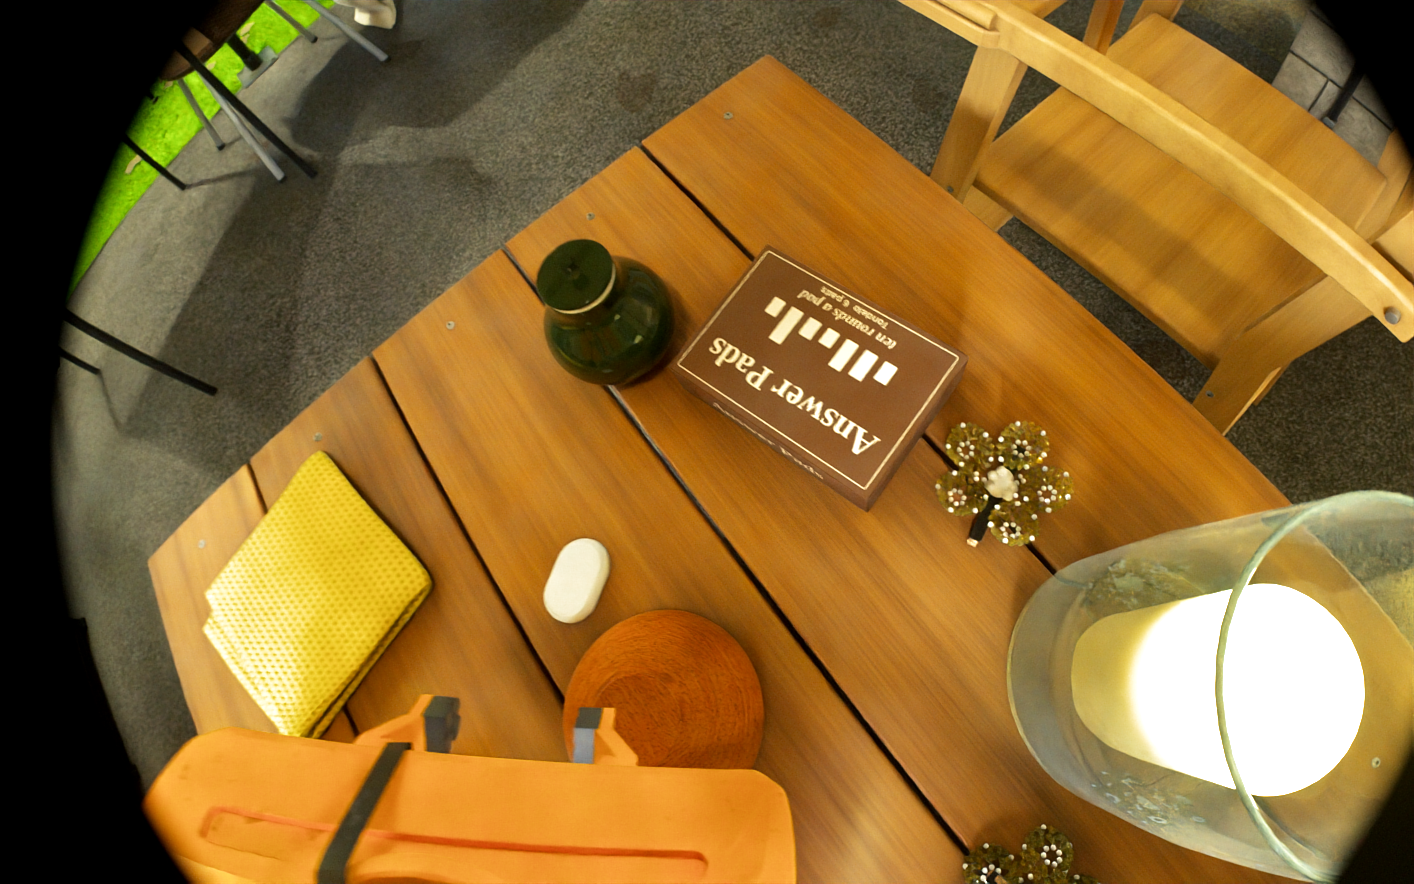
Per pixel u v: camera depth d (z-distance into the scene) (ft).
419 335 1.566
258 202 5.555
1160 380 1.224
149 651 4.231
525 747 1.208
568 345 1.257
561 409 1.428
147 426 4.942
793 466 1.295
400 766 0.600
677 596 1.253
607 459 1.371
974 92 1.739
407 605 1.302
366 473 1.465
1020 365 1.282
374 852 0.498
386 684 1.294
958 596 1.165
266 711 1.288
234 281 5.262
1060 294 1.316
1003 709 1.093
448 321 1.563
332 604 1.330
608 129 4.965
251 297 5.144
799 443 1.168
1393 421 3.295
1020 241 4.057
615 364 1.270
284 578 1.372
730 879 0.520
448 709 0.754
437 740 0.740
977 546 1.187
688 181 1.570
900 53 4.731
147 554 4.511
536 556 1.329
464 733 1.235
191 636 1.415
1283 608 0.686
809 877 1.060
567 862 0.531
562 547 1.325
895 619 1.171
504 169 5.027
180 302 5.351
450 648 1.296
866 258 1.418
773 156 1.551
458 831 0.534
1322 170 1.908
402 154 5.334
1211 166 1.209
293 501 1.429
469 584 1.333
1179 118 1.202
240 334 5.028
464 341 1.534
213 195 5.777
